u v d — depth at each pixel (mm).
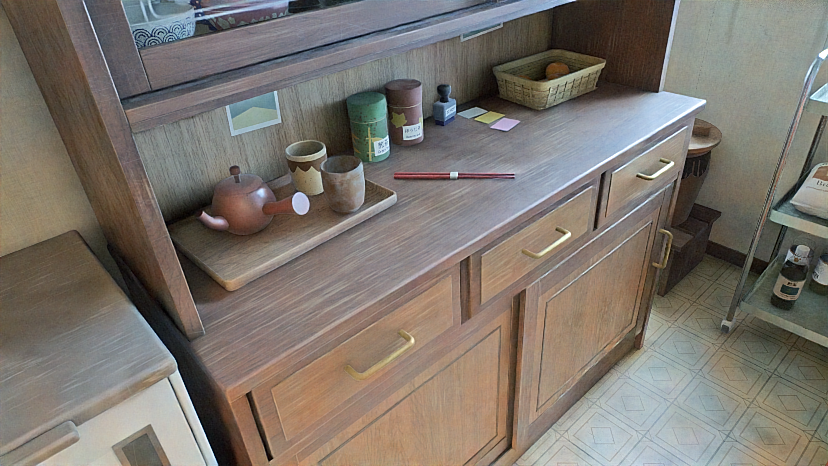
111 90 532
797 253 1582
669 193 1405
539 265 1056
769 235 1910
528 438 1381
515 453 1398
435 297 858
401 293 782
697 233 1850
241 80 616
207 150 958
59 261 720
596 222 1166
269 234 896
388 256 833
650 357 1693
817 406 1512
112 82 530
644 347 1729
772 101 1733
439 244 852
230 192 861
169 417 599
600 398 1575
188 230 920
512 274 994
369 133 1071
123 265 855
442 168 1067
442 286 860
